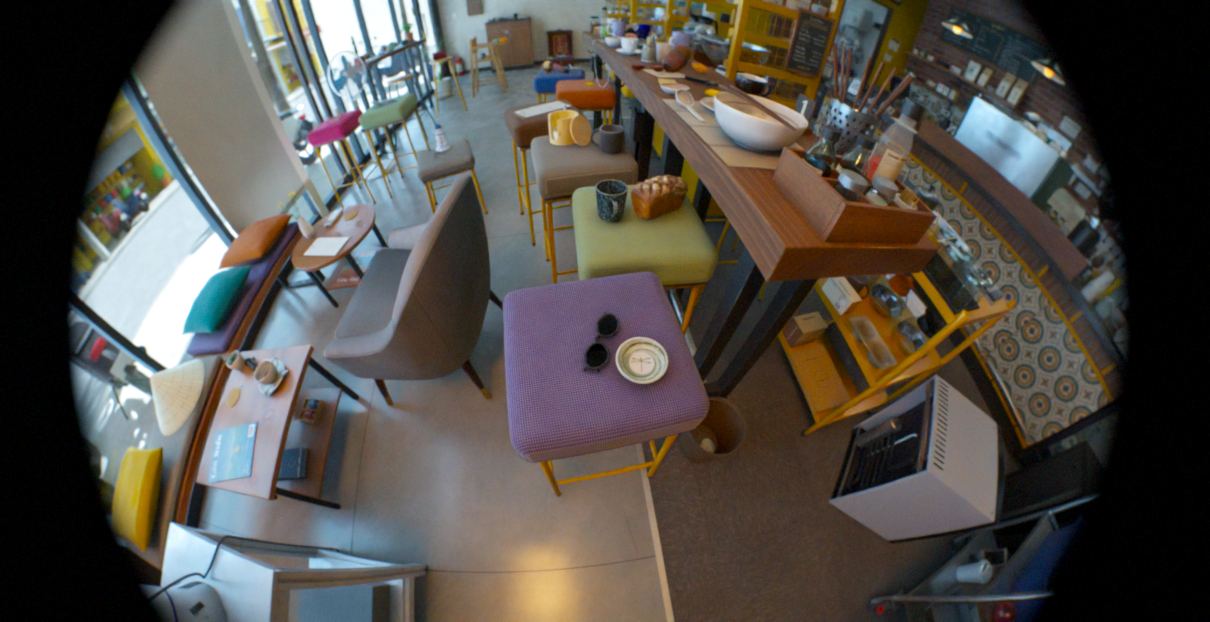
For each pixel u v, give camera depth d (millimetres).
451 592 852
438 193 2326
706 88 807
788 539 964
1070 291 628
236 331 1010
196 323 853
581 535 1010
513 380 578
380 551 904
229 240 1233
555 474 1145
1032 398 876
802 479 1103
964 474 567
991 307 564
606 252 782
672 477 1140
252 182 1350
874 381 830
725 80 920
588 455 1193
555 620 822
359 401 1276
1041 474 640
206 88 805
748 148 519
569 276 1759
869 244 368
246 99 1135
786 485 1095
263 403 810
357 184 2444
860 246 364
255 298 1143
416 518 1002
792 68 1178
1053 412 726
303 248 1330
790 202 415
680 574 920
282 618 295
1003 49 1184
